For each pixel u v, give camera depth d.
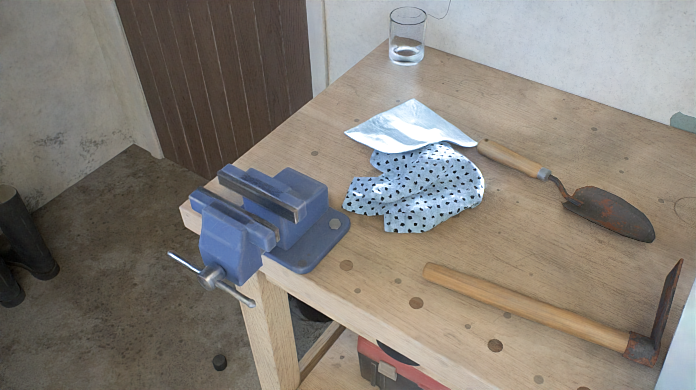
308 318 1.877
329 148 1.081
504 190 0.996
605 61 1.111
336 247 0.916
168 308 1.926
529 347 0.787
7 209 1.770
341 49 1.489
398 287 0.860
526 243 0.913
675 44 1.021
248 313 1.210
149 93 2.196
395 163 1.022
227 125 2.015
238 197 0.997
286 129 1.123
